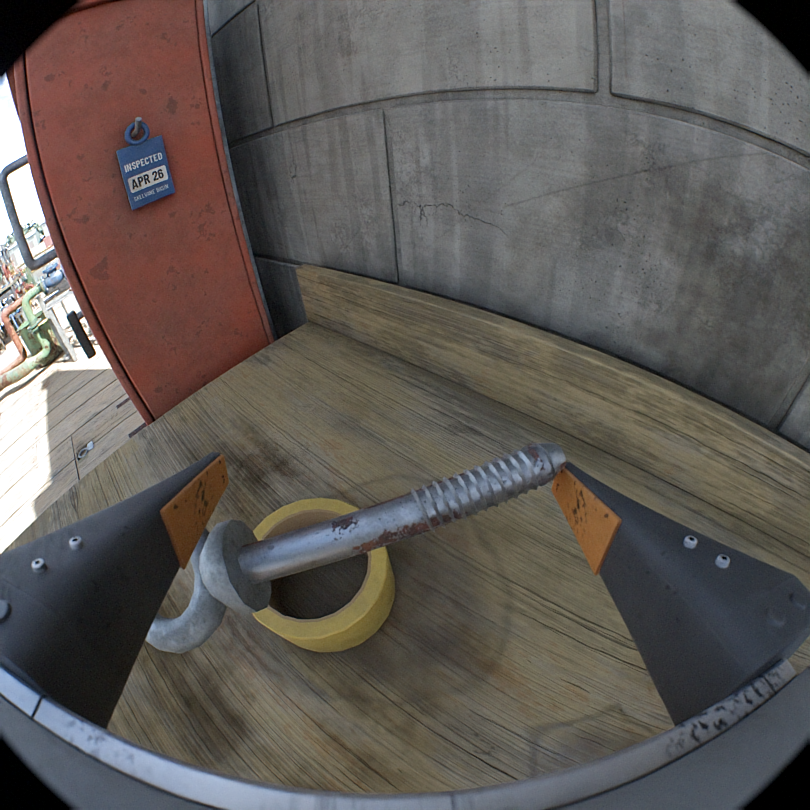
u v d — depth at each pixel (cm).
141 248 34.6
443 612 22.2
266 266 63.6
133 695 16.0
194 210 37.9
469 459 32.0
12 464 149.6
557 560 24.1
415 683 18.6
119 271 33.5
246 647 20.3
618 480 28.6
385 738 15.9
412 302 37.0
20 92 11.4
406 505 9.1
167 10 18.0
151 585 5.6
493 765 14.0
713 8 6.7
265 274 65.6
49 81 13.5
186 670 18.4
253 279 50.2
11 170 17.7
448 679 18.6
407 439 34.3
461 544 26.0
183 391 48.0
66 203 24.0
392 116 29.7
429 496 9.1
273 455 33.9
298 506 23.8
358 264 47.0
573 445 32.1
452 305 35.0
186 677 18.0
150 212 33.3
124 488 31.2
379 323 42.6
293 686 18.4
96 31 13.5
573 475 9.4
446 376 40.3
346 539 8.8
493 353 33.9
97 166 24.9
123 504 6.1
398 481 30.8
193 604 7.9
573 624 20.3
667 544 5.7
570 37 15.5
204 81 28.7
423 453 32.9
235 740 15.1
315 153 39.0
